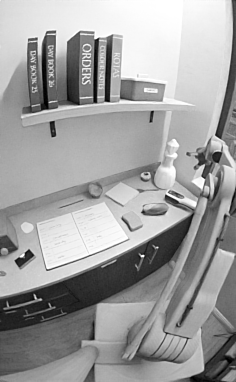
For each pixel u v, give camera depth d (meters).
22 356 0.565
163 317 0.248
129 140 0.918
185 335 0.194
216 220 0.257
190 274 0.268
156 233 0.730
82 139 0.761
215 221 0.259
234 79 0.584
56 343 0.763
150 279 1.330
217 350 0.648
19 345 0.647
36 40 0.286
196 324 0.197
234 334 0.681
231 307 0.789
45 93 0.451
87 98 0.481
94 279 0.697
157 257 1.036
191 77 0.731
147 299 1.167
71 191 0.885
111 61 0.439
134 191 0.943
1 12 0.223
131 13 0.465
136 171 1.078
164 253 1.076
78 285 0.653
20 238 0.642
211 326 0.872
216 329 0.833
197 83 0.716
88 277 0.647
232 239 0.780
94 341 0.321
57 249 0.615
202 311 0.204
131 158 1.007
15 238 0.594
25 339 0.716
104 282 0.798
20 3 0.237
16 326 0.690
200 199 0.251
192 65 0.688
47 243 0.632
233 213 0.272
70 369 0.086
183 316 0.208
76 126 0.706
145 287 1.264
